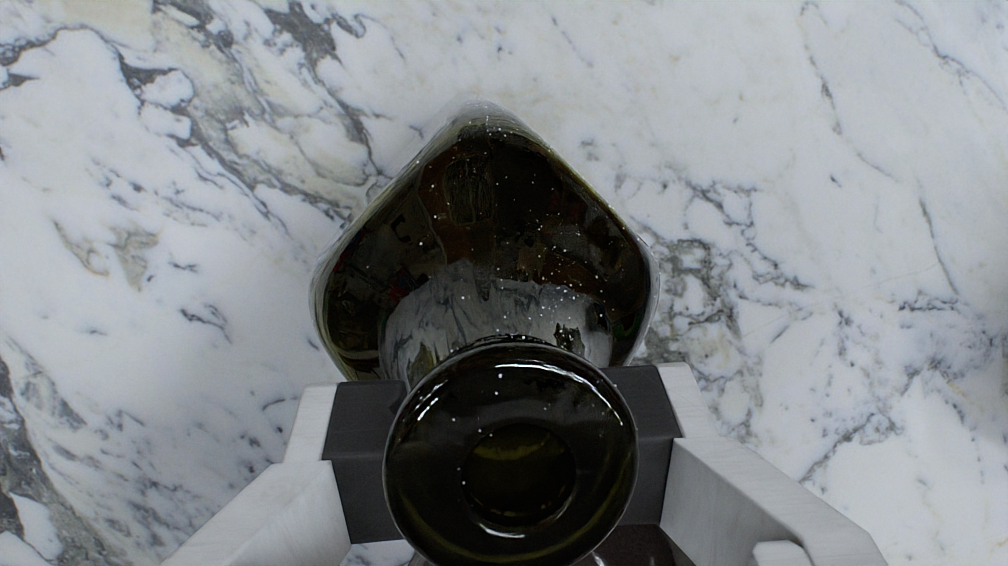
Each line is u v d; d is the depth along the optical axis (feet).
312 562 0.291
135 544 1.040
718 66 0.906
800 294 1.009
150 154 0.880
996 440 1.111
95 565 1.045
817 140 0.945
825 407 1.068
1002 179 0.983
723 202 0.960
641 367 0.332
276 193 0.907
